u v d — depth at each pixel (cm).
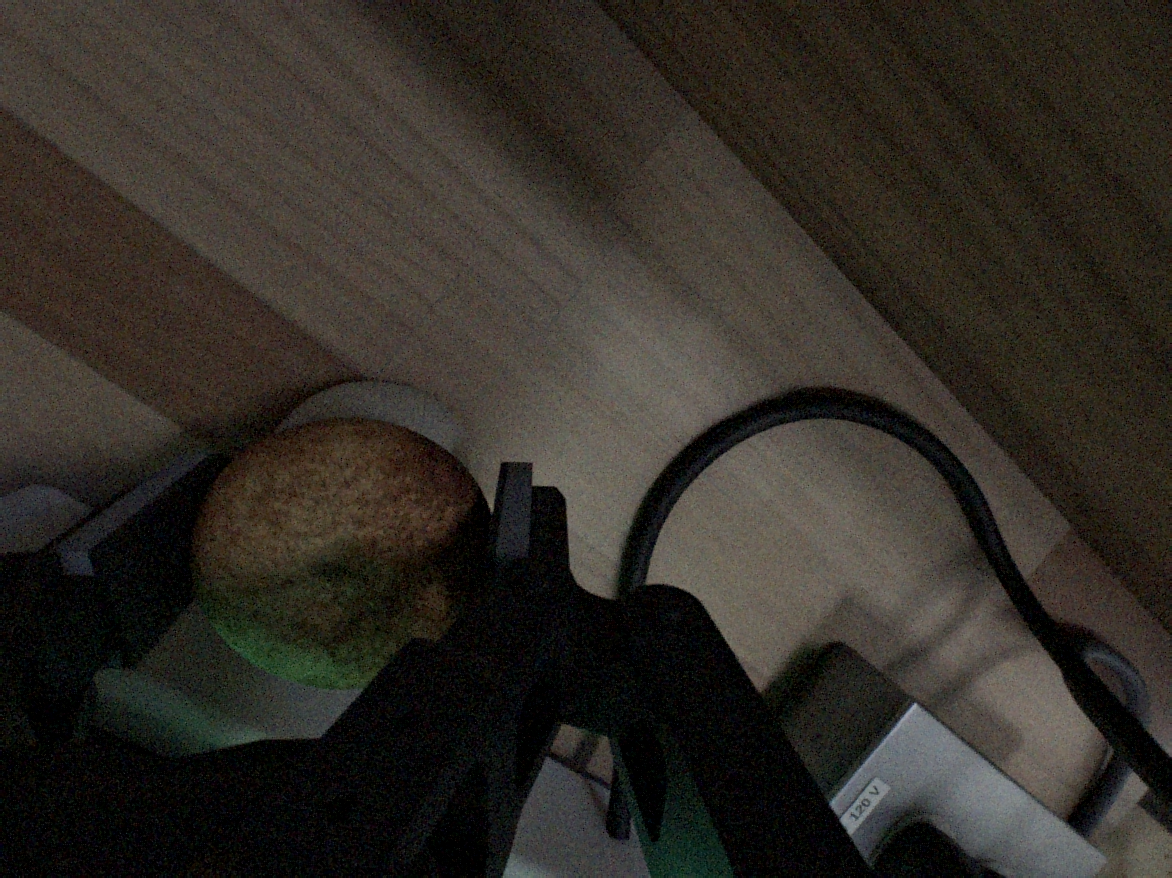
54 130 14.6
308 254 16.3
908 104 11.8
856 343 20.3
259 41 15.1
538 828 16.5
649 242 18.2
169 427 16.5
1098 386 15.1
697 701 6.6
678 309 18.8
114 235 15.3
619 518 19.8
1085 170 10.3
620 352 18.7
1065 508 22.7
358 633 10.2
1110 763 26.6
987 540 22.1
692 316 18.9
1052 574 24.2
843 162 14.7
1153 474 16.6
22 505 14.1
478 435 18.3
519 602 7.9
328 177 16.1
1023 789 20.1
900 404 21.2
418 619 10.4
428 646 6.4
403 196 16.5
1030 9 8.8
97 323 15.6
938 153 12.3
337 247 16.4
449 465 10.9
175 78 14.9
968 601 23.6
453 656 6.3
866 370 20.6
